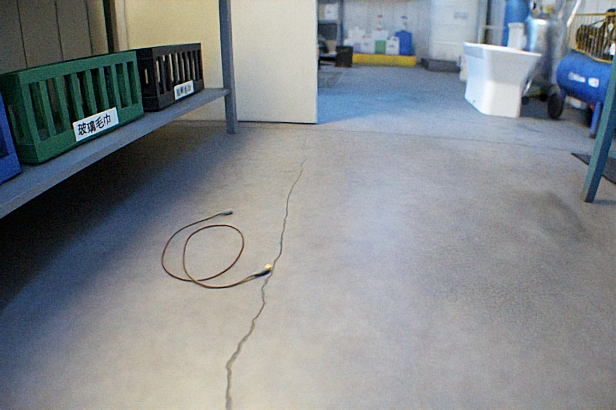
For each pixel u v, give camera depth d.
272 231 0.801
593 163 0.877
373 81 3.102
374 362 0.476
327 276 0.656
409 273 0.659
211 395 0.425
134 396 0.413
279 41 1.508
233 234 0.790
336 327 0.540
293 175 1.095
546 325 0.512
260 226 0.821
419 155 1.267
